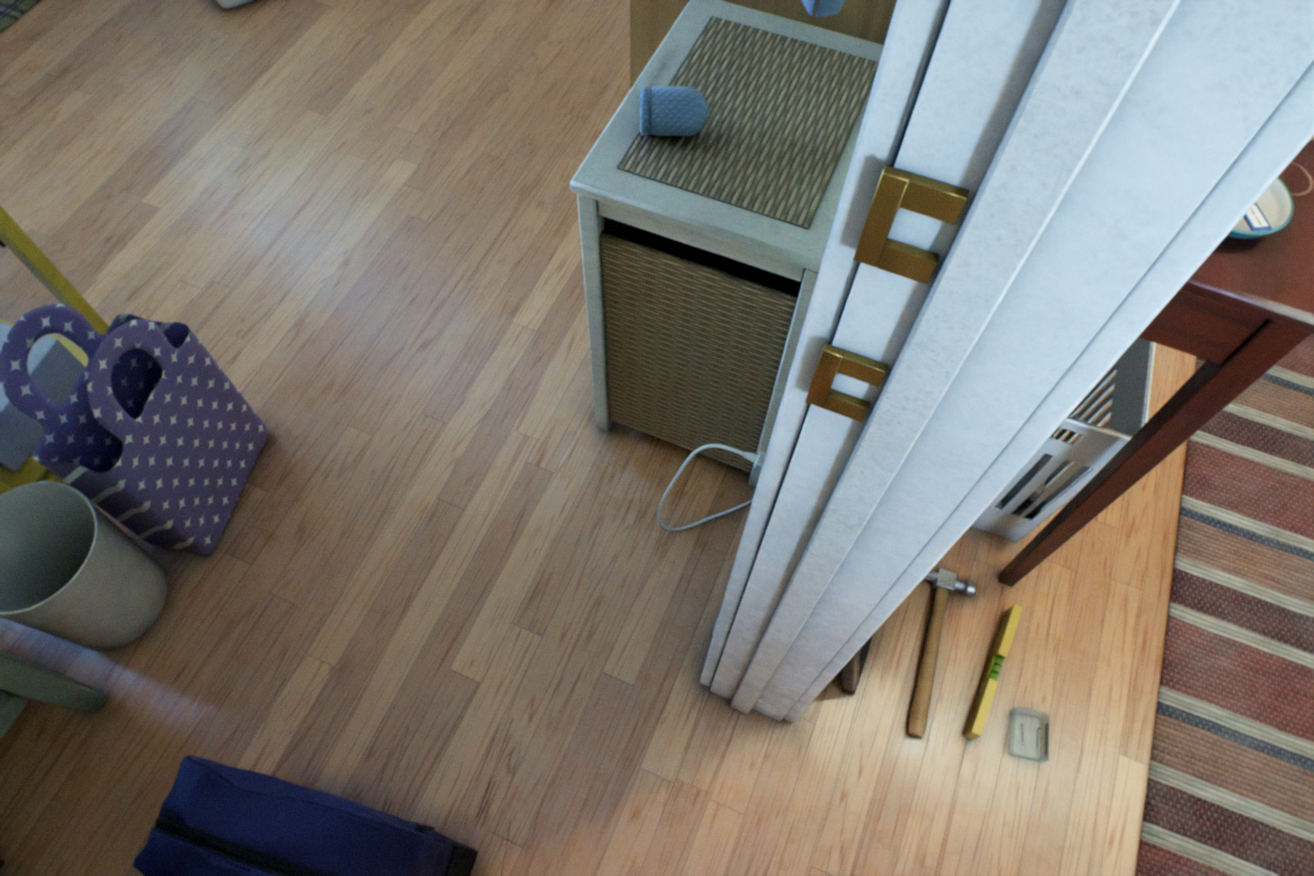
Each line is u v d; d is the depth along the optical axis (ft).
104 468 4.305
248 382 5.287
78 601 3.916
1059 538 4.085
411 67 6.757
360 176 6.162
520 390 5.280
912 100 1.159
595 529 4.832
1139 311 1.294
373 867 2.835
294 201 6.037
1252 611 4.613
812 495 2.180
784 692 3.837
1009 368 1.493
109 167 6.192
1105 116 1.009
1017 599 4.655
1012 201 1.163
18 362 3.688
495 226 5.937
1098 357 1.407
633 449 5.086
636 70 4.847
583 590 4.655
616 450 5.081
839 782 4.185
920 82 1.135
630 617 4.584
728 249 3.368
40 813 4.062
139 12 7.091
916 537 2.140
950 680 4.435
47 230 5.888
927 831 4.078
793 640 3.089
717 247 3.385
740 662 3.721
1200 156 1.037
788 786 4.174
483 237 5.887
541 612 4.592
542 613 4.589
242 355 5.386
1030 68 1.035
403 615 4.574
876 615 2.707
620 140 3.489
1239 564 4.747
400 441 5.095
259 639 4.499
